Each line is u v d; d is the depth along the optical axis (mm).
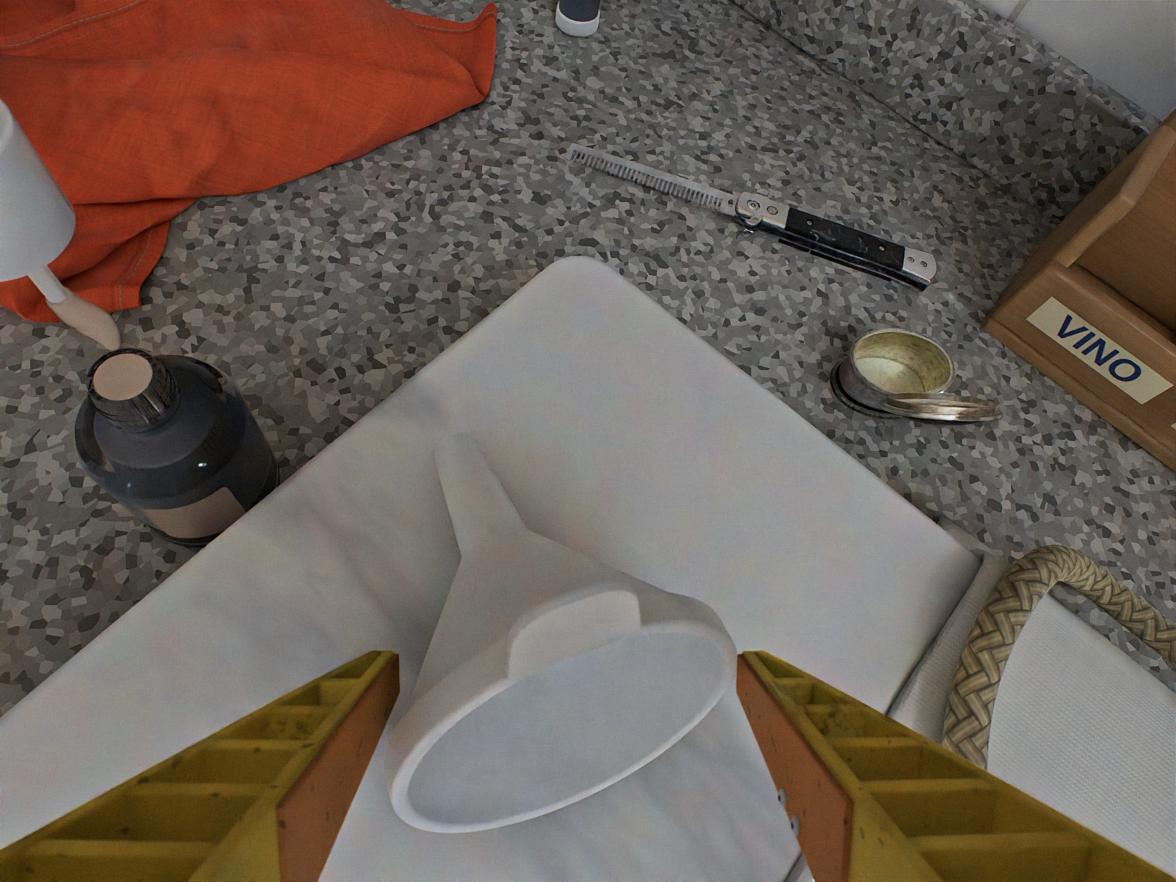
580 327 227
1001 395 313
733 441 218
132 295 259
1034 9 326
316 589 182
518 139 332
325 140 295
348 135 298
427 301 288
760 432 221
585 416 214
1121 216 264
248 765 100
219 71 284
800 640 195
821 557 207
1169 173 294
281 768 100
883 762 103
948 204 360
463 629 132
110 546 230
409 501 195
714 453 216
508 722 168
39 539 228
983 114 353
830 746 102
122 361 182
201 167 279
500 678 115
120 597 224
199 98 280
